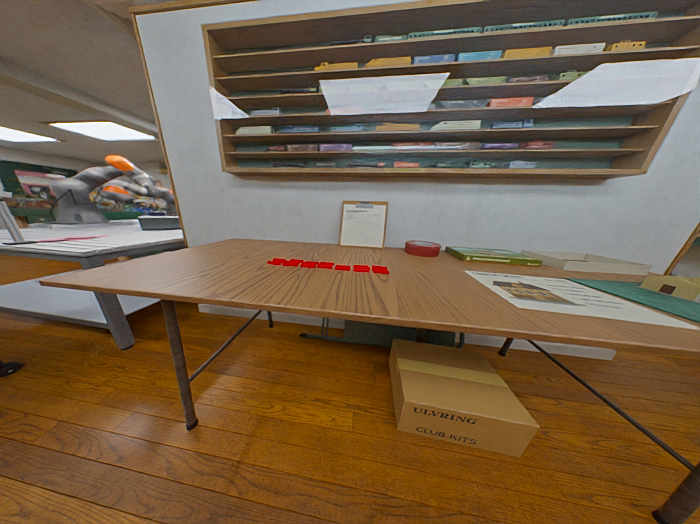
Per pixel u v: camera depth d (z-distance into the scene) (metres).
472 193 0.754
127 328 0.842
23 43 1.297
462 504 0.430
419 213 0.807
